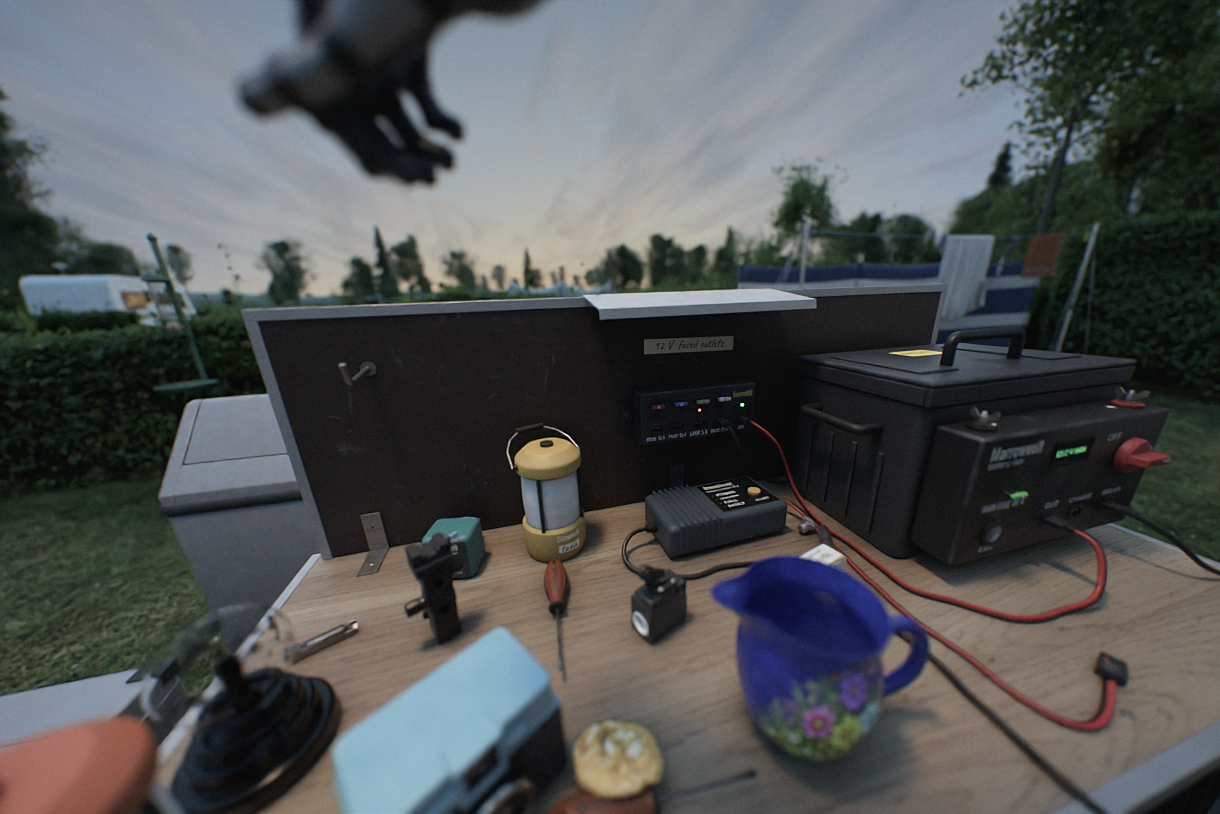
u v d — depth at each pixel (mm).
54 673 1178
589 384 552
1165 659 341
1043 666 339
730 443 650
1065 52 3602
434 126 194
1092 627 375
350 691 340
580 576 470
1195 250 3059
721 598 273
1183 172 5445
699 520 485
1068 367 447
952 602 407
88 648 1238
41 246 31066
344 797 196
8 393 2036
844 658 225
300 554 1018
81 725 176
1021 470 402
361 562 511
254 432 996
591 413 565
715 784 255
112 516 2088
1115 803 248
